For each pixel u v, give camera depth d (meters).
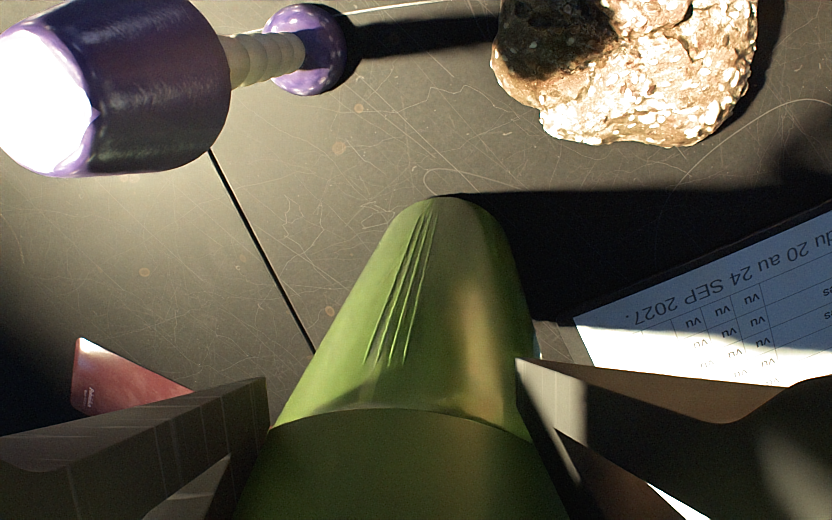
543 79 0.208
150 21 0.096
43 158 0.088
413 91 0.237
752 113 0.224
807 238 0.242
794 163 0.231
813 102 0.219
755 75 0.217
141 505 0.052
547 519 0.075
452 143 0.245
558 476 0.079
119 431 0.054
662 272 0.260
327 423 0.088
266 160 0.258
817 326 0.262
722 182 0.239
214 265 0.287
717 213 0.246
